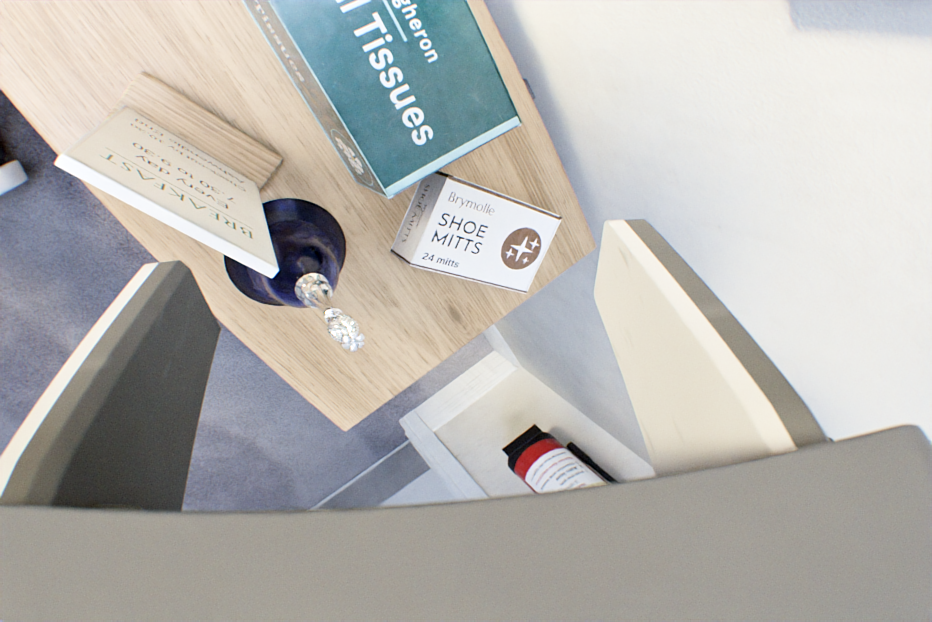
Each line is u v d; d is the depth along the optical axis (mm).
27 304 955
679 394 66
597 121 431
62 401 56
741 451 51
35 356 1005
